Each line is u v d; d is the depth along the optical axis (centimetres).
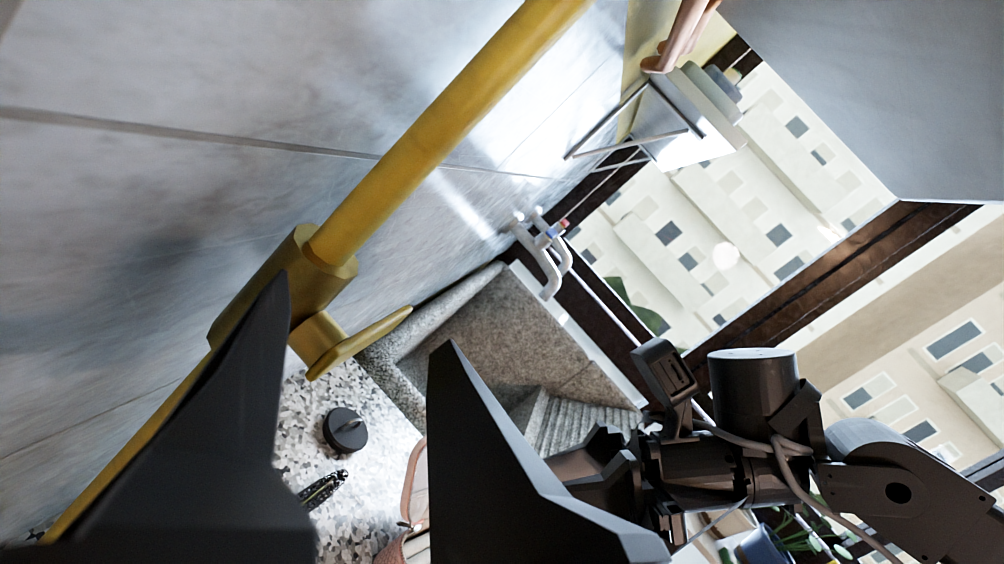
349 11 10.2
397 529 40.8
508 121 26.9
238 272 17.0
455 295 92.5
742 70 117.9
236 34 8.6
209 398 7.0
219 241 14.2
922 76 20.6
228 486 5.5
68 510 18.7
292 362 38.8
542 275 135.8
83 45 6.9
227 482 5.6
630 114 85.0
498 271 126.3
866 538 31.7
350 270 14.7
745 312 127.0
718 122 48.0
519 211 73.9
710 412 136.1
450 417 13.8
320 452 40.4
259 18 8.7
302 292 13.8
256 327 9.0
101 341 14.0
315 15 9.6
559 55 23.7
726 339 129.3
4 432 14.2
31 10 6.1
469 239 57.4
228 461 6.3
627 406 129.6
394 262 36.0
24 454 16.5
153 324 15.5
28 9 6.0
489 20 15.3
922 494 28.2
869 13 20.4
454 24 13.9
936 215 111.5
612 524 10.8
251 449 6.8
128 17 7.0
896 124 24.9
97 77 7.4
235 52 8.9
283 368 8.6
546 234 78.7
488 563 11.7
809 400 32.1
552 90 28.3
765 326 124.7
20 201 8.2
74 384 14.9
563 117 37.6
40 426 15.6
